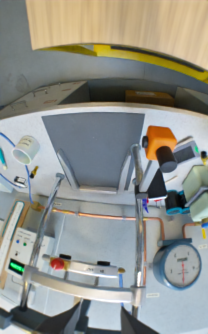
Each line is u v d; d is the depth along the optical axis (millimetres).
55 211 671
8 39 531
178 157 339
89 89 847
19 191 816
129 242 571
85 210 713
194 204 359
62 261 268
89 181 544
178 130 287
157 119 276
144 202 513
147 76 799
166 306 316
